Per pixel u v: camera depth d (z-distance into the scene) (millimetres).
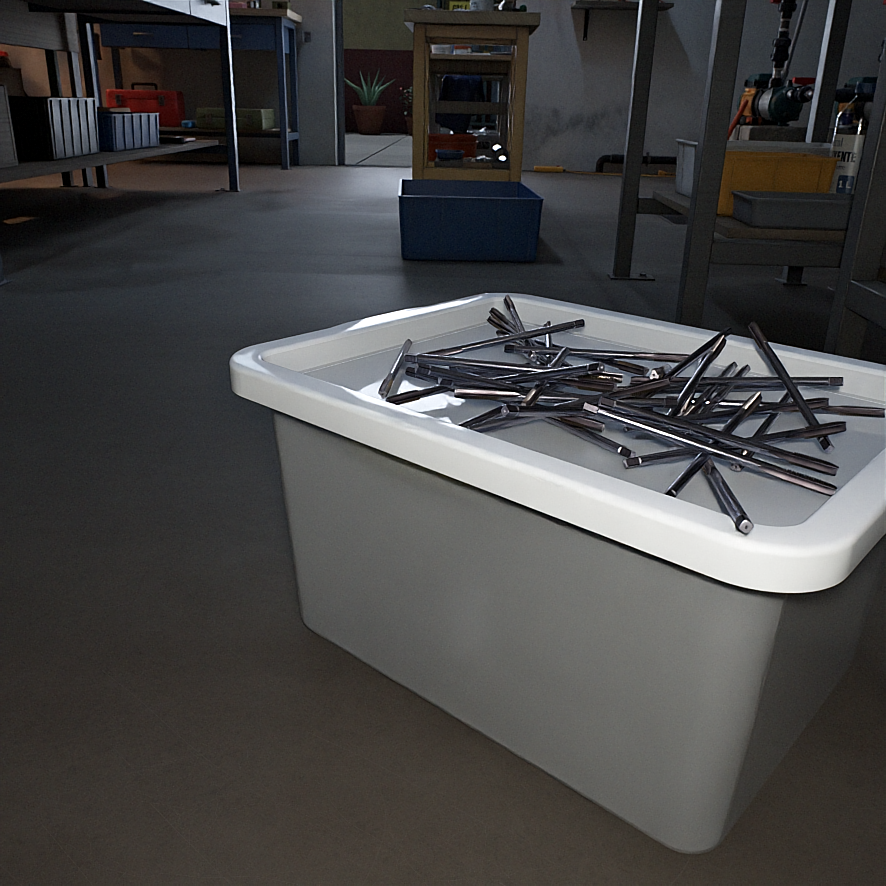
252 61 5207
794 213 1442
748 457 476
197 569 782
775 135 3900
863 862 495
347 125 10544
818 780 555
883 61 1059
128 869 478
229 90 3667
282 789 537
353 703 615
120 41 4787
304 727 590
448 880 477
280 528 860
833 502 410
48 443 1052
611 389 555
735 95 5195
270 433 1101
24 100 2367
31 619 702
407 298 1864
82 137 2637
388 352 717
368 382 650
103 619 704
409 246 2288
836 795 543
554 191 4193
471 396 549
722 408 621
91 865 480
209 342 1496
